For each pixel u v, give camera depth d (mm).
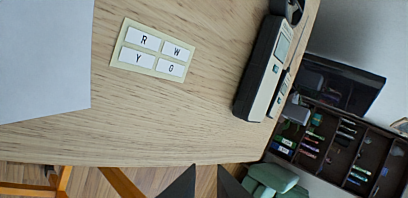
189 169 111
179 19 170
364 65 890
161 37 163
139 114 174
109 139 160
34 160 118
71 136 135
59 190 697
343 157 2369
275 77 278
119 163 174
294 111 1290
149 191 1415
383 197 1948
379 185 2017
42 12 96
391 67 746
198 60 203
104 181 1104
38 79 107
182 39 180
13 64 93
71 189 957
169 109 197
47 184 849
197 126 237
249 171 2250
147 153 195
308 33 416
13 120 101
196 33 189
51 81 114
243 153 360
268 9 265
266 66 249
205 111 238
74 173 948
